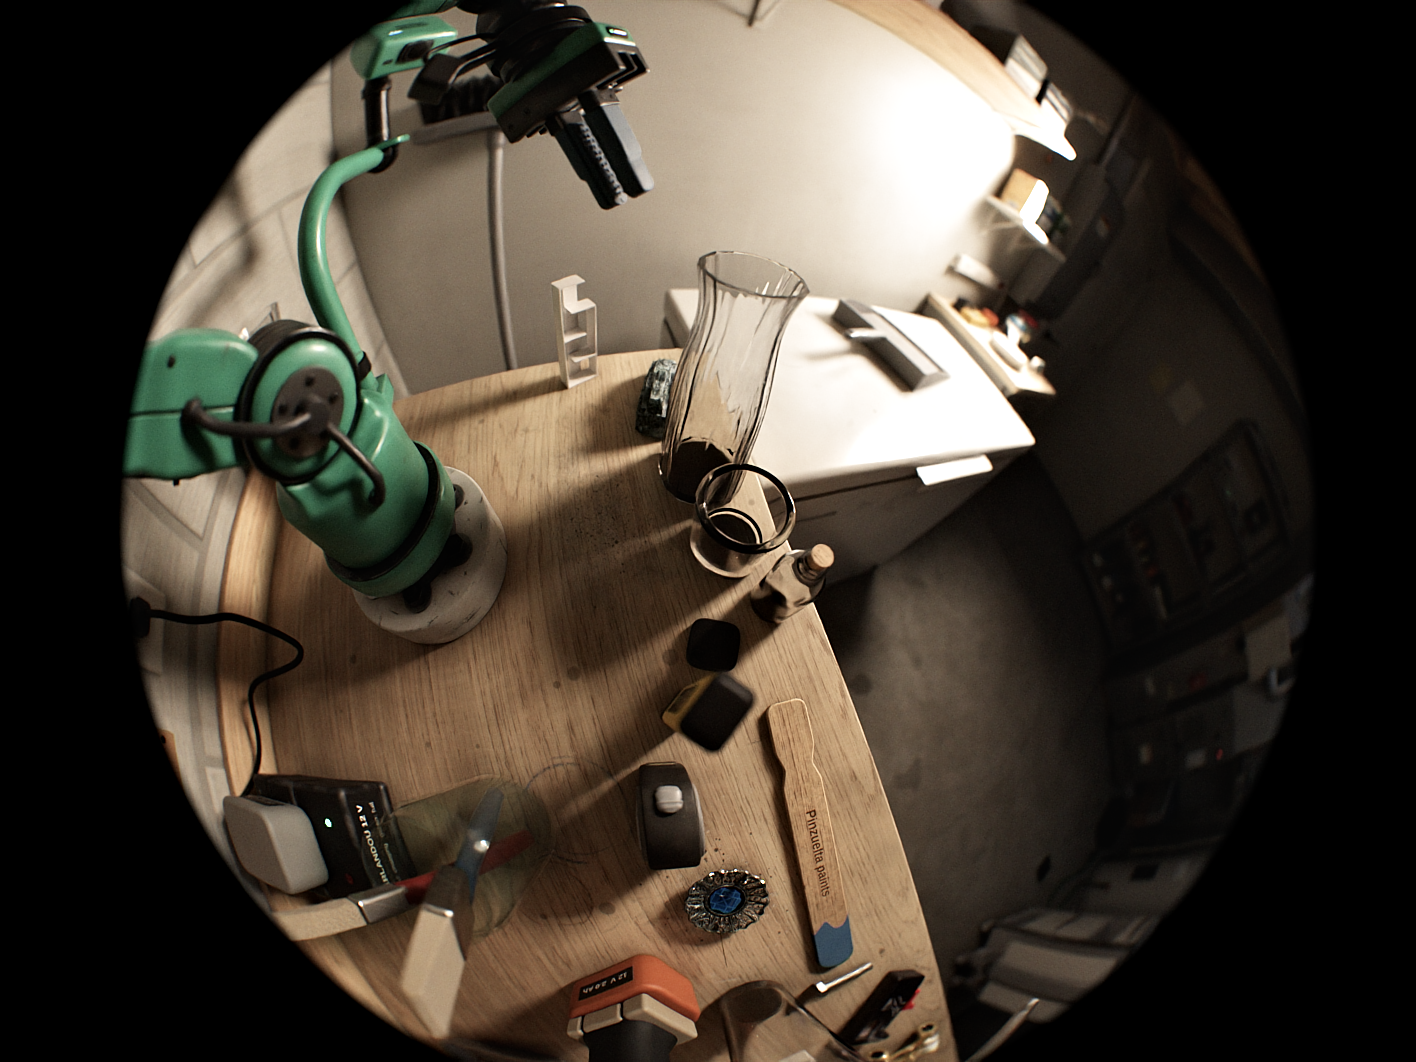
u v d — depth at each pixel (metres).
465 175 0.326
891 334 0.719
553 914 0.143
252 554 0.156
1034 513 1.924
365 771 0.152
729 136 0.426
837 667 0.290
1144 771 0.790
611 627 0.270
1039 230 0.556
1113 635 1.473
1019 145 0.381
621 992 0.091
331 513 0.108
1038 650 1.400
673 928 0.157
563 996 0.092
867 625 1.296
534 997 0.082
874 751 1.060
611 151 0.115
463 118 0.206
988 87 0.216
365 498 0.125
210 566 0.094
